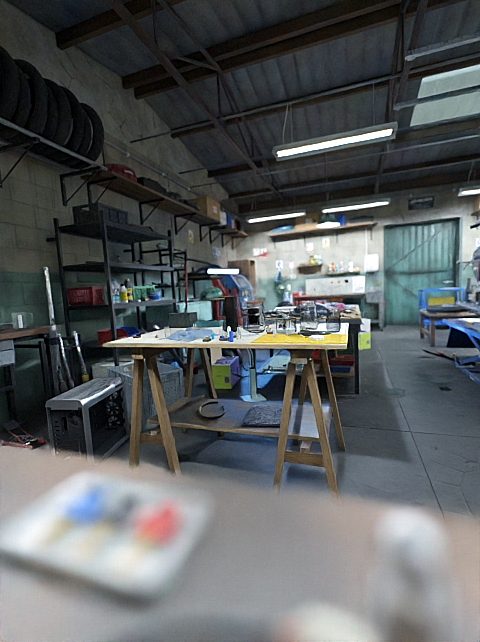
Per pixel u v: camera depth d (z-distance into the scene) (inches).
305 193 297.22
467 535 7.99
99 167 117.26
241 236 295.52
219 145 220.08
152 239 148.78
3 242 103.45
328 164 245.48
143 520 8.58
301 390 79.96
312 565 7.38
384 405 105.69
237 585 6.98
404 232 283.09
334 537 8.16
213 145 220.08
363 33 140.05
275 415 71.53
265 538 8.25
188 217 209.84
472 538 7.89
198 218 214.25
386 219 276.30
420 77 156.41
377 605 6.38
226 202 290.76
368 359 170.32
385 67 156.47
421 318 219.94
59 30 122.78
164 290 189.01
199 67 155.32
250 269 301.06
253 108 183.58
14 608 6.74
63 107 99.04
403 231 283.43
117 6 84.20
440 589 5.68
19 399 107.55
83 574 7.02
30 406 111.09
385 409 102.33
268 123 199.18
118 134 156.71
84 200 135.19
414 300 287.11
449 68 151.35
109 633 6.13
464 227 258.51
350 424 92.82
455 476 65.80
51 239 116.81
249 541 8.18
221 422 70.25
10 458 13.22
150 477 11.29
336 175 262.11
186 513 9.23
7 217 104.76
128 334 121.20
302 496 9.82
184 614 6.41
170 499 9.63
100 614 6.51
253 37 136.44
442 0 121.21
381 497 60.63
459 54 149.35
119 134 157.39
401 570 5.65
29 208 112.00
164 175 190.99
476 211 245.81
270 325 81.97
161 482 10.95
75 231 121.81
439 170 256.50
